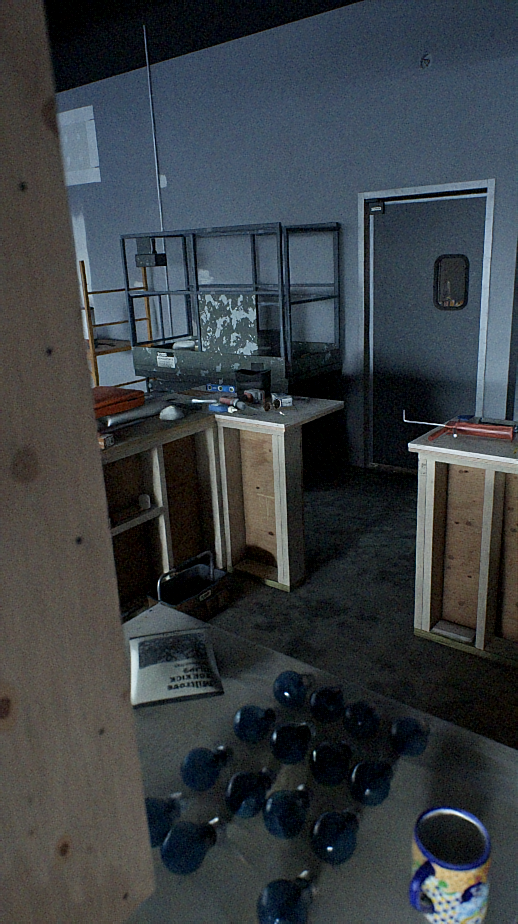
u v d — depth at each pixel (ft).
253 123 17.192
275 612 11.002
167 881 2.761
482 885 2.466
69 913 2.085
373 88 15.007
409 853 2.832
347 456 18.157
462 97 13.893
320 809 3.075
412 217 15.417
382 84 14.857
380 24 14.534
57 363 1.747
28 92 1.572
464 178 14.303
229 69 17.206
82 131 21.173
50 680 1.887
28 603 1.789
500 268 14.338
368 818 3.014
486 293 14.626
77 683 1.968
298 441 11.107
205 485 12.038
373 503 15.399
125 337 22.541
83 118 20.988
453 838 2.713
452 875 2.426
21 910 1.930
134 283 21.559
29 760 1.871
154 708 3.817
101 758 2.093
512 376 15.110
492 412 15.300
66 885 2.056
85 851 2.099
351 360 17.266
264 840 2.930
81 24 19.980
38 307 1.678
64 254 1.714
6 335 1.621
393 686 9.023
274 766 3.344
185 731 3.621
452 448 8.878
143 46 18.746
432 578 9.780
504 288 14.397
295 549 11.543
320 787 3.200
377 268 16.254
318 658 9.718
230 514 12.100
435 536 9.622
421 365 16.285
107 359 23.452
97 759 2.080
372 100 15.094
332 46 15.337
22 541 1.745
